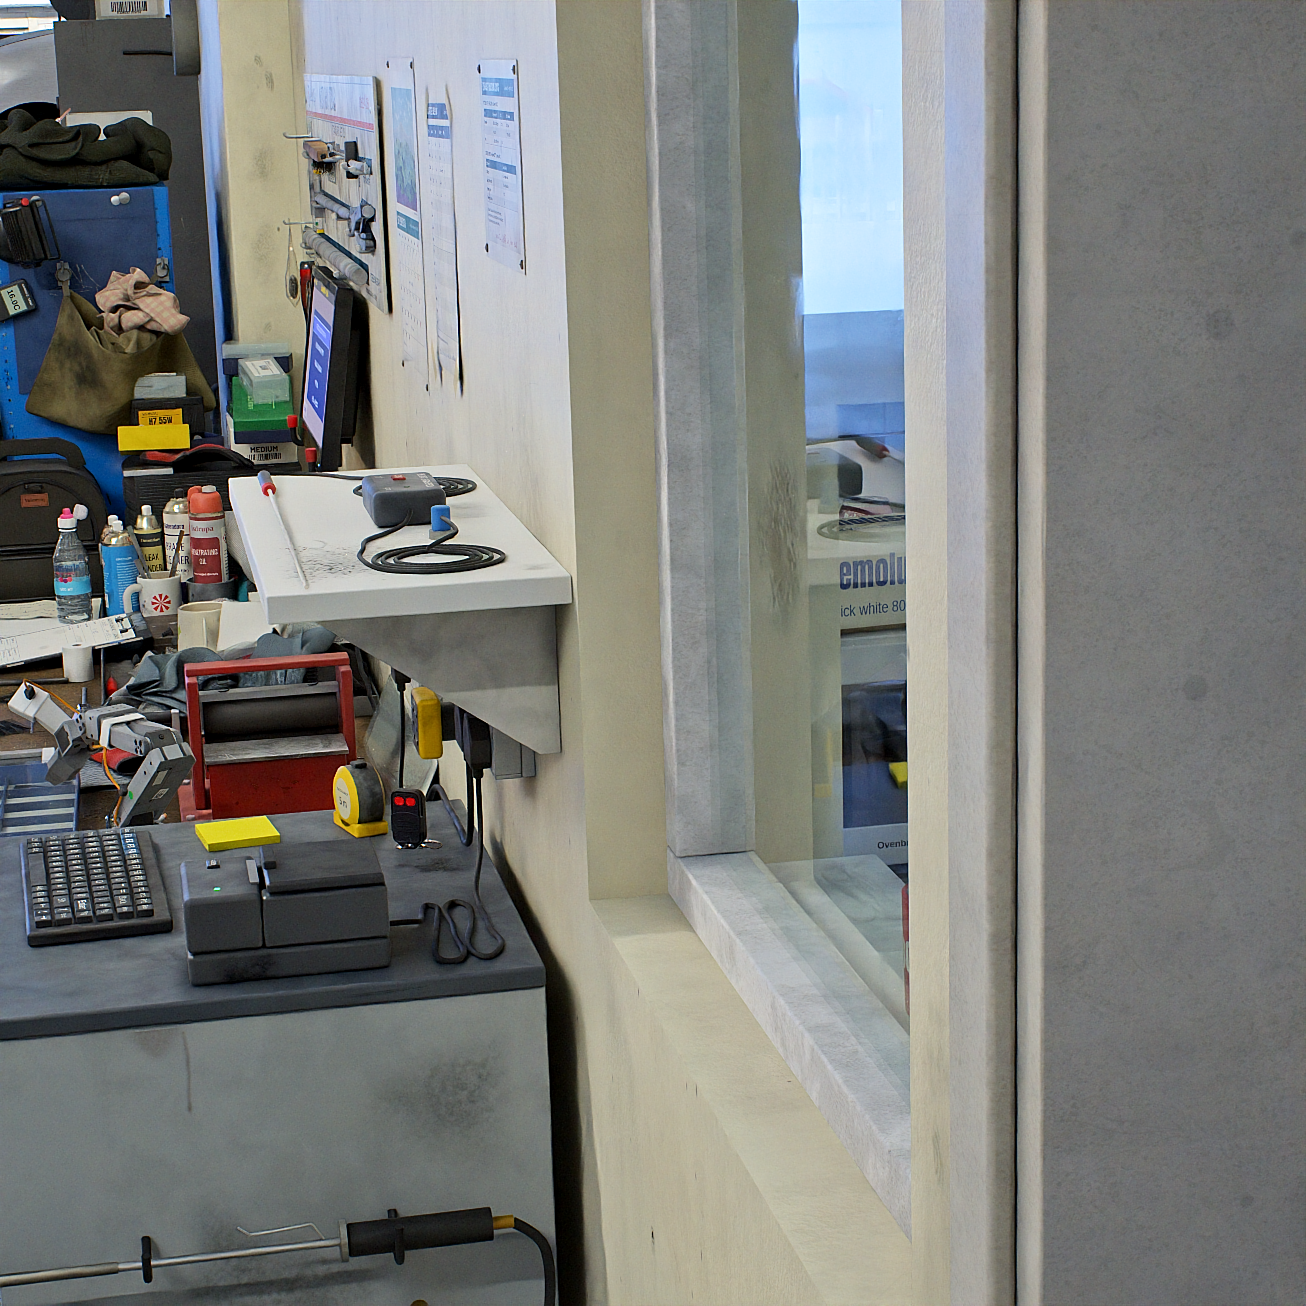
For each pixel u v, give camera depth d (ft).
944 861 4.067
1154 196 3.430
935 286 3.896
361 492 8.752
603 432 7.195
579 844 7.568
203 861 7.935
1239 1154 3.764
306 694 11.715
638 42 6.987
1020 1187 3.796
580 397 7.161
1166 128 3.413
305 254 16.565
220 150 17.364
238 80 16.474
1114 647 3.556
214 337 22.828
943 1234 4.223
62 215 16.565
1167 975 3.679
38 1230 7.599
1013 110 3.463
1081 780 3.588
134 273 16.474
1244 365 3.506
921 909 4.209
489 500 8.603
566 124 6.995
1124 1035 3.686
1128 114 3.399
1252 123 3.436
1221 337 3.491
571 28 6.943
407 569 7.411
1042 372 3.455
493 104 8.108
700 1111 6.110
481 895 8.395
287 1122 7.682
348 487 8.953
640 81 7.010
